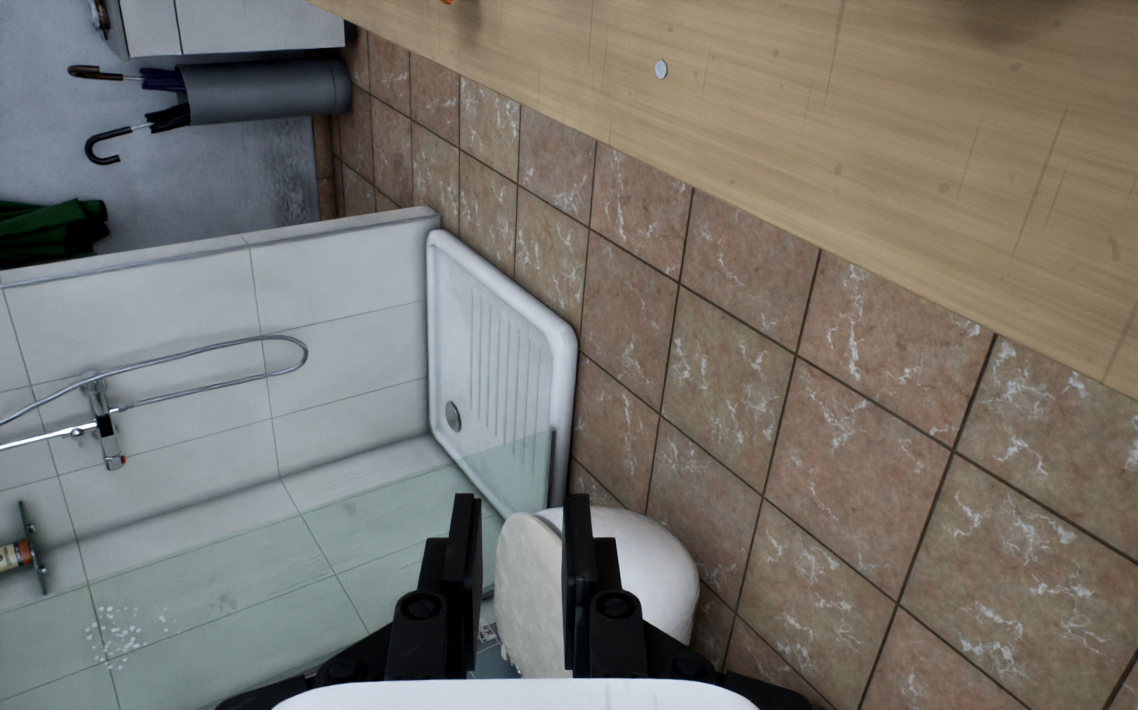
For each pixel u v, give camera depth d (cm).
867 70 35.5
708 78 43.2
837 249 38.9
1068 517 121.4
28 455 232.7
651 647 19.3
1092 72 28.4
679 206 175.2
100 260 226.3
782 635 180.1
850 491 154.6
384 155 299.2
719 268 169.6
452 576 20.1
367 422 293.2
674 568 172.9
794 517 168.5
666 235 180.9
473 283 255.9
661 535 177.4
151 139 304.9
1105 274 29.6
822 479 159.7
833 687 170.7
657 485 205.8
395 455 298.1
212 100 285.3
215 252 236.0
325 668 18.3
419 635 18.7
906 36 33.7
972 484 133.2
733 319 169.7
